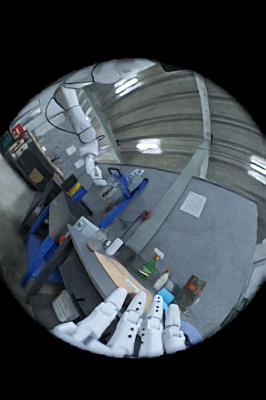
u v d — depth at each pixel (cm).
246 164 143.7
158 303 6.4
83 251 28.3
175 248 69.1
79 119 27.7
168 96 150.3
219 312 22.7
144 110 252.3
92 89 211.1
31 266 31.0
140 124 302.7
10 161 85.3
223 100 66.2
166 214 89.4
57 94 13.6
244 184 188.3
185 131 234.5
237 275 33.3
